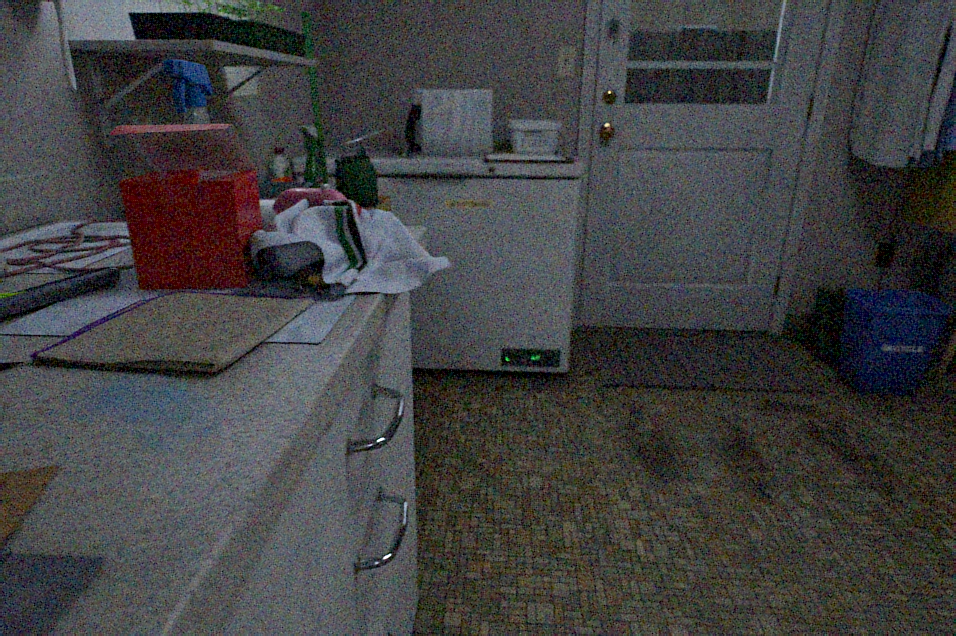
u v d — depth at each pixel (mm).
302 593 489
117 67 1208
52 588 255
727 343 2756
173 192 620
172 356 459
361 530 697
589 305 2905
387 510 860
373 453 753
